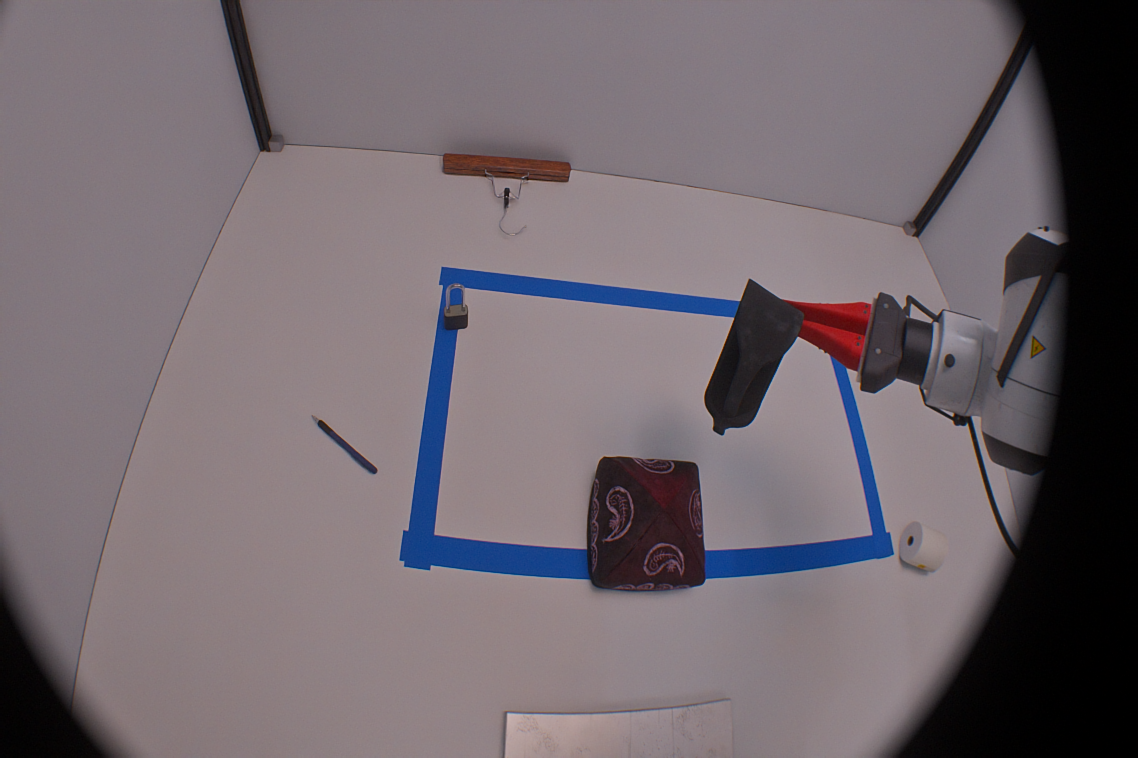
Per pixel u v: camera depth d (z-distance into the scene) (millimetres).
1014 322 256
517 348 846
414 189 1050
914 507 690
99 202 573
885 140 961
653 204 1082
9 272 406
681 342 877
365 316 859
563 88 978
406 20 890
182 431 699
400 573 624
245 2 856
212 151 882
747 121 987
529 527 676
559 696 545
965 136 900
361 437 733
